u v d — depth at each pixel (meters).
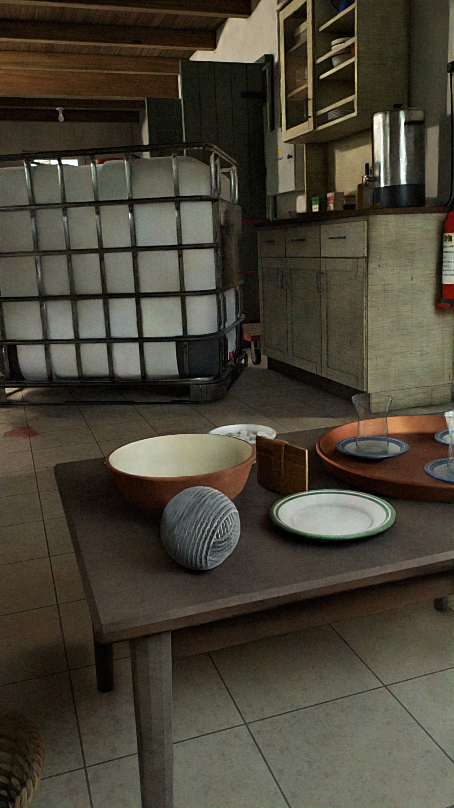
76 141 8.826
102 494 0.949
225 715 1.082
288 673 1.181
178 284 3.140
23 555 1.692
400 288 2.859
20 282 3.259
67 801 0.926
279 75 4.380
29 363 3.354
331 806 0.899
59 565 1.630
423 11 2.954
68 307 3.251
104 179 3.087
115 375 3.371
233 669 1.199
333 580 0.686
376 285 2.819
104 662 1.135
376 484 0.894
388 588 0.771
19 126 8.575
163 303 3.172
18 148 8.624
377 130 2.867
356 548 0.747
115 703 1.123
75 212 3.140
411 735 1.021
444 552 0.729
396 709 1.079
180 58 6.232
